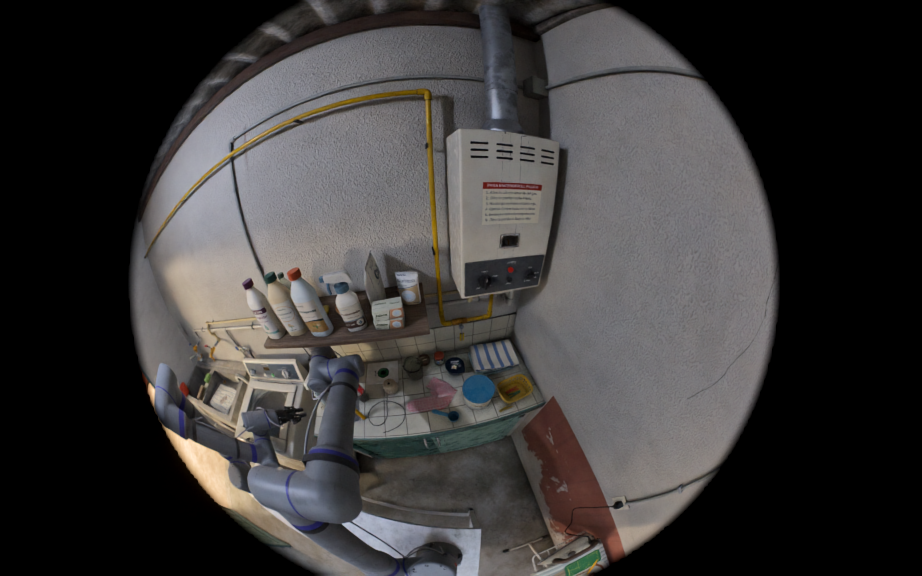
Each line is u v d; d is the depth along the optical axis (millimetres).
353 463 281
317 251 691
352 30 193
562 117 457
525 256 675
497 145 452
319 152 493
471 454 1239
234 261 570
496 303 1057
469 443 1153
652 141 209
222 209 426
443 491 955
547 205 581
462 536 345
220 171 331
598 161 401
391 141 545
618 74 170
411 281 699
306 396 864
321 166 524
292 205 562
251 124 301
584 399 573
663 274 287
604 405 466
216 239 472
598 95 279
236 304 678
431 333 1061
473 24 261
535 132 604
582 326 603
